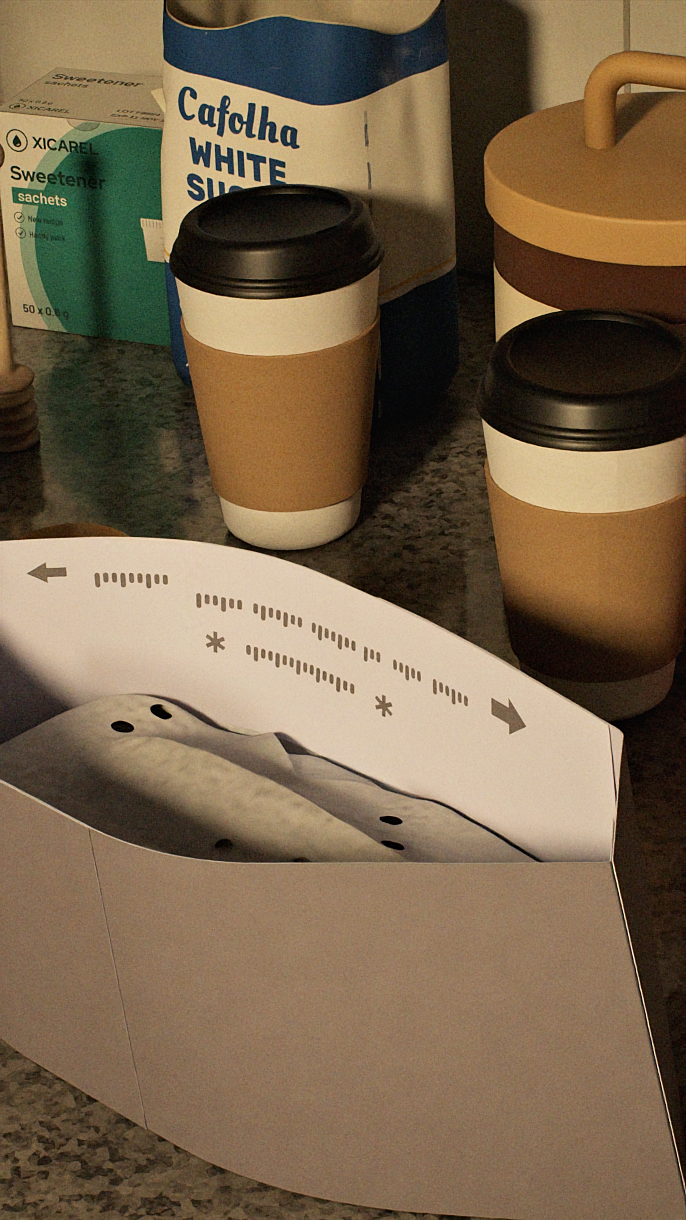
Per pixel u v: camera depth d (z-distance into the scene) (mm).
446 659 795
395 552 1025
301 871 705
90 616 856
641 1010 710
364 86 1039
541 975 709
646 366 889
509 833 797
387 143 1055
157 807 799
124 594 852
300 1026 721
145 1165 758
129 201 1151
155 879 716
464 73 1182
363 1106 727
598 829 764
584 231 931
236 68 1057
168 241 1110
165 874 713
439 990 713
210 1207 743
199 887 711
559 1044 715
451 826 799
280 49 1040
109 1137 768
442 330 1104
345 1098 727
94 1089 779
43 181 1162
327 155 1044
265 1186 749
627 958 706
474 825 800
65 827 728
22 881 755
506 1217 733
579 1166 725
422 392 1107
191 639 854
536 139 984
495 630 978
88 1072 777
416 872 703
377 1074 723
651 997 726
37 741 837
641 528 886
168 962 727
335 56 1028
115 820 802
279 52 1041
